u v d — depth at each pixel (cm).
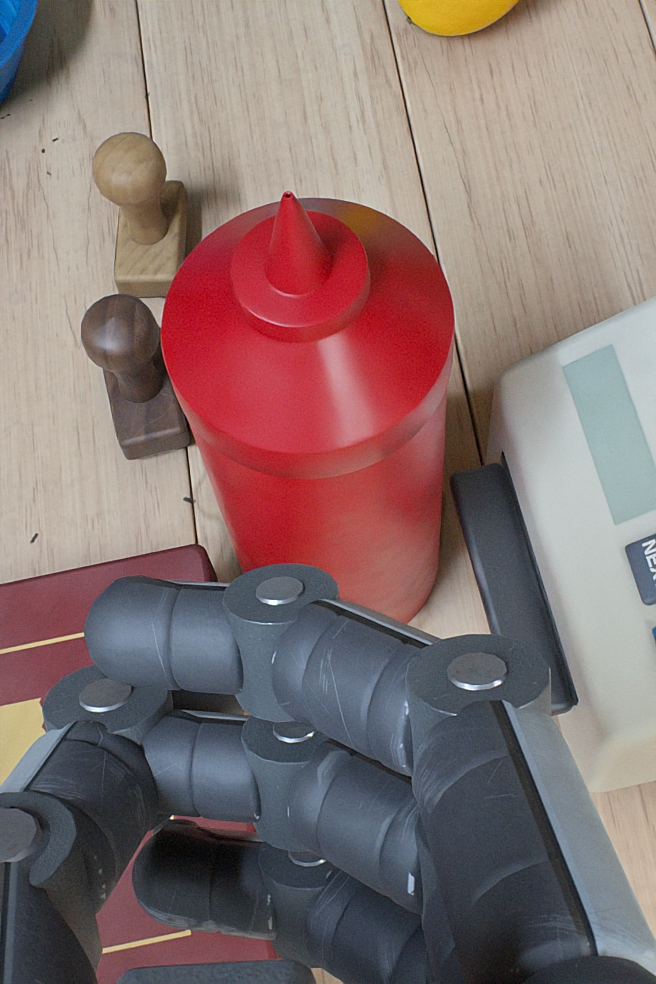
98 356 49.5
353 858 17.8
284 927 20.0
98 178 52.6
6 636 46.5
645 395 42.3
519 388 44.8
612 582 41.3
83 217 60.1
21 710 45.3
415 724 15.9
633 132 59.8
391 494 38.6
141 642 18.3
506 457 46.3
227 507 41.5
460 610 51.3
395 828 17.3
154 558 47.2
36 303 58.4
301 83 62.3
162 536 53.5
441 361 34.9
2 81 60.9
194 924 20.5
